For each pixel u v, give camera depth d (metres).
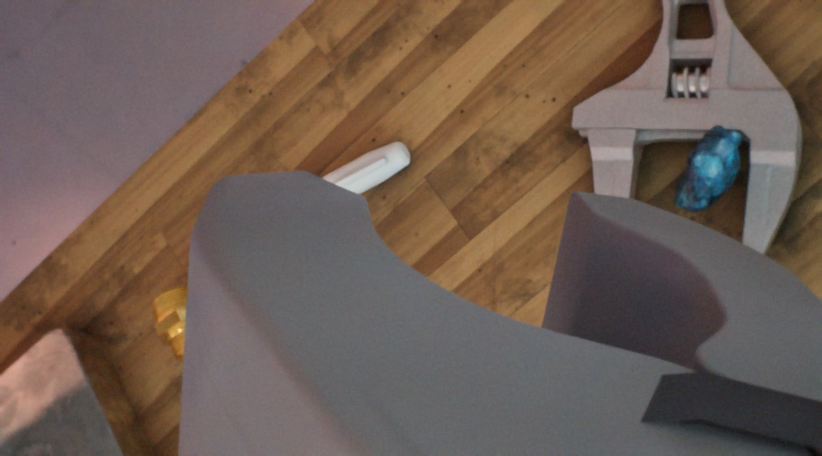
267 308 0.126
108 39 1.879
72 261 0.671
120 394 0.627
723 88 0.504
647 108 0.517
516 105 0.566
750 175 0.494
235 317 0.127
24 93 1.941
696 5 0.535
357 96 0.607
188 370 0.152
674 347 0.160
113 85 1.852
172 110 1.786
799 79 0.507
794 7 0.514
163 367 0.627
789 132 0.487
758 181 0.491
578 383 0.121
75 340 0.626
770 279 0.155
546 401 0.116
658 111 0.515
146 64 1.830
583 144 0.546
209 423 0.140
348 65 0.614
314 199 0.169
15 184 1.906
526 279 0.544
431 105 0.586
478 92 0.576
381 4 0.613
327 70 0.619
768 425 0.114
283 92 0.629
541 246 0.545
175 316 0.596
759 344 0.135
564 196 0.545
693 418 0.114
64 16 1.937
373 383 0.115
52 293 0.673
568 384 0.120
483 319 0.131
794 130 0.486
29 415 0.660
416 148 0.585
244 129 0.635
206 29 1.790
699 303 0.153
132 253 0.652
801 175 0.498
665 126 0.512
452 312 0.131
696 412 0.115
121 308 0.648
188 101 1.775
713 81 0.507
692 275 0.156
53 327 0.668
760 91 0.496
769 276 0.156
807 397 0.125
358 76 0.610
